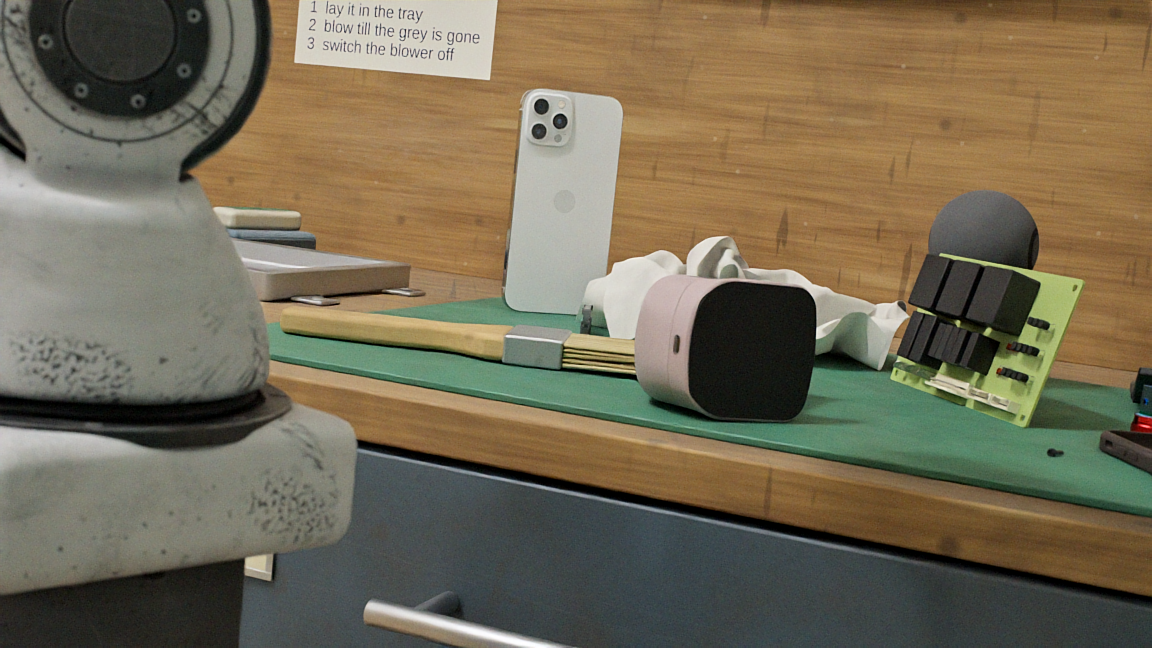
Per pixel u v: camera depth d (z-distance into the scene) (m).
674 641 0.674
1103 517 0.612
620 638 0.684
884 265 1.238
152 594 0.419
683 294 0.717
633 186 1.319
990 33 1.193
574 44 1.332
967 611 0.622
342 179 1.434
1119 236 1.165
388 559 0.729
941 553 0.624
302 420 0.443
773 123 1.267
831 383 0.892
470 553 0.711
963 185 1.209
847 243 1.249
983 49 1.196
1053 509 0.618
